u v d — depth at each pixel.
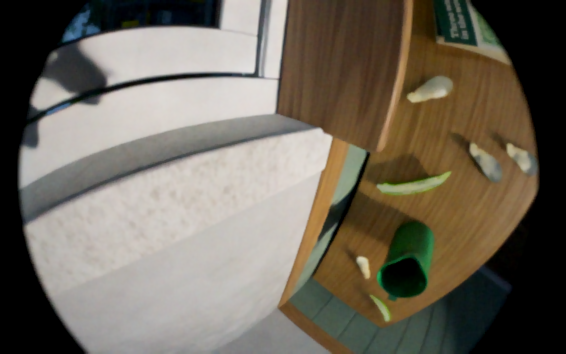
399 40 0.063
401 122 0.208
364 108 0.099
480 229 0.135
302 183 0.161
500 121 0.086
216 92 0.111
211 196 0.084
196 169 0.071
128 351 0.075
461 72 0.110
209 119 0.118
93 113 0.056
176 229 0.076
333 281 0.435
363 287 0.355
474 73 0.095
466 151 0.142
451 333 0.247
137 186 0.053
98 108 0.057
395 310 0.289
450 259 0.181
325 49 0.100
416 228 0.211
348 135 0.115
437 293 0.201
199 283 0.118
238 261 0.145
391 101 0.085
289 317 0.428
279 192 0.139
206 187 0.079
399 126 0.213
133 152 0.068
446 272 0.187
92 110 0.054
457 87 0.124
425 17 0.108
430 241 0.186
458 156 0.154
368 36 0.075
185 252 0.094
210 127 0.106
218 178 0.082
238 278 0.162
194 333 0.158
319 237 0.301
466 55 0.092
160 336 0.108
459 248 0.167
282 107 0.151
